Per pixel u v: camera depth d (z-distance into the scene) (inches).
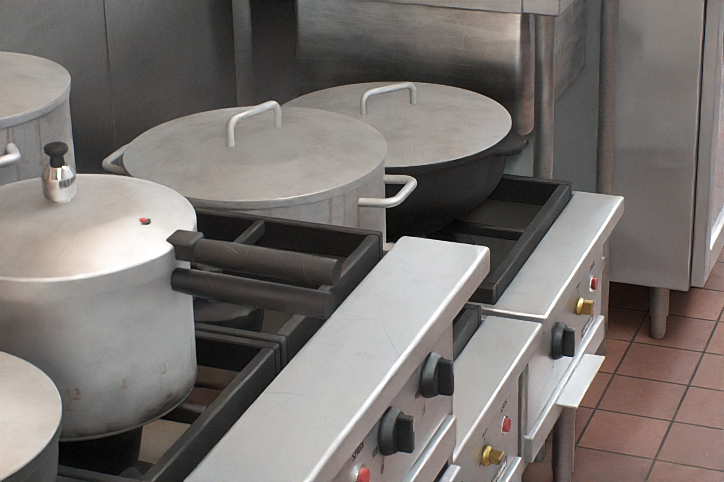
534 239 111.43
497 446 100.79
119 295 61.39
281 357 70.34
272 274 61.39
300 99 116.19
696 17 135.41
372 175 90.55
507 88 122.18
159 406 64.07
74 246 61.16
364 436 66.21
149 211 63.67
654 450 132.82
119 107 115.19
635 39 137.84
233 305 76.34
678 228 142.67
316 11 125.18
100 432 63.01
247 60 127.24
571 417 124.45
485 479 99.27
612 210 116.52
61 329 61.16
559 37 127.92
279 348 70.17
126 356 62.39
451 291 74.83
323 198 88.20
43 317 60.96
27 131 75.47
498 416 100.16
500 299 104.86
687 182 140.87
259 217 81.32
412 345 70.52
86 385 62.17
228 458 62.87
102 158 114.15
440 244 79.21
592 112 141.48
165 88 121.17
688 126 139.03
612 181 140.96
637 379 142.90
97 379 62.20
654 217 143.06
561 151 143.76
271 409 66.00
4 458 53.21
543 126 120.74
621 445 133.60
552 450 126.10
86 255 60.90
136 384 63.03
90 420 62.74
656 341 148.82
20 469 52.95
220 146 91.80
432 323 72.39
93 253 61.01
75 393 62.21
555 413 111.78
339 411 65.74
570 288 107.29
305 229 80.47
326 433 64.29
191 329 65.57
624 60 138.83
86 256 60.86
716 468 130.30
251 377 67.66
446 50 122.73
